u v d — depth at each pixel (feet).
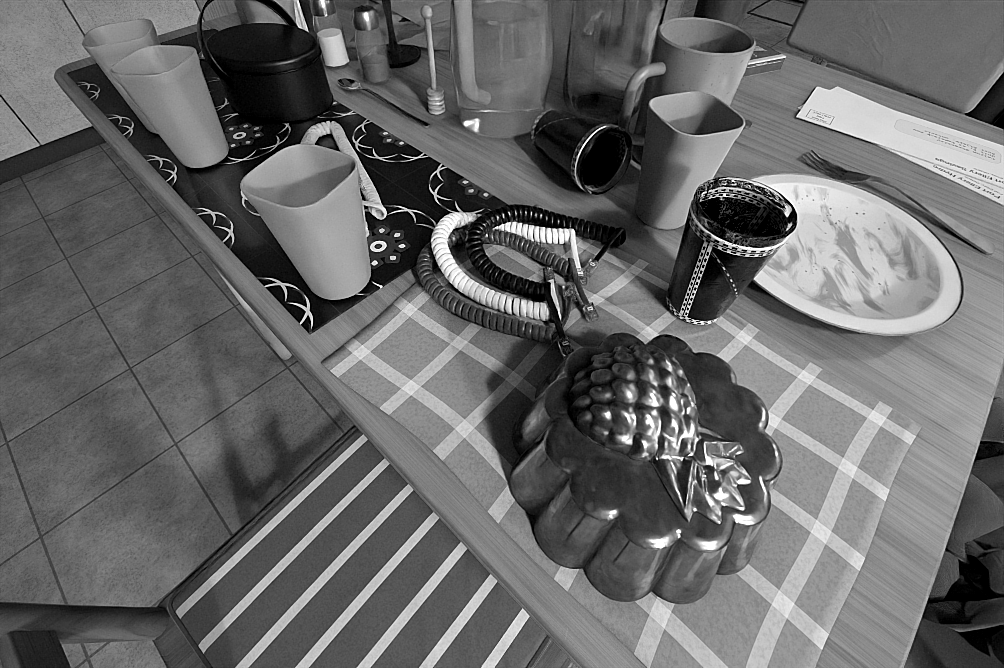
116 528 3.096
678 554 0.687
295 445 3.487
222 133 1.513
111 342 4.058
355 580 1.505
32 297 4.382
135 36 1.529
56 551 2.995
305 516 1.642
